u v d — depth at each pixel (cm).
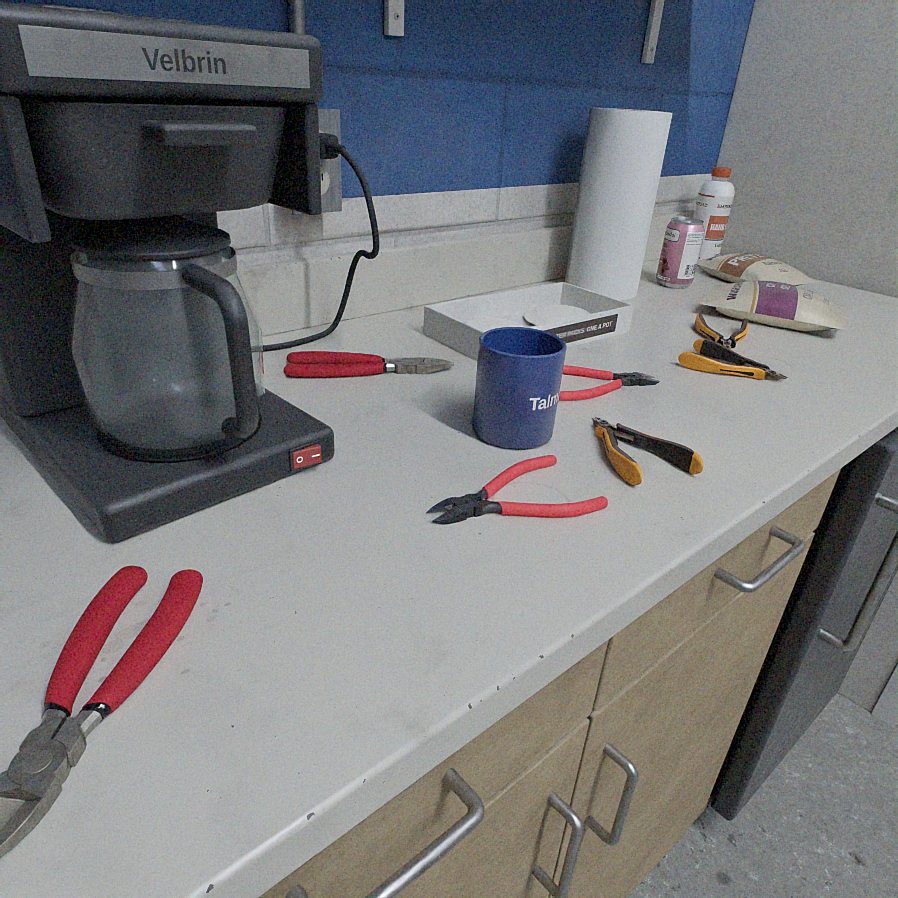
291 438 55.7
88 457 51.3
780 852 122.6
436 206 98.8
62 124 36.6
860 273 128.6
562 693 53.2
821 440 68.4
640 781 80.5
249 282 81.9
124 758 33.0
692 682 77.8
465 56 91.7
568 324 87.0
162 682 37.1
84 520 49.8
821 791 134.0
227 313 43.2
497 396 60.7
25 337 53.3
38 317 53.4
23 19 32.7
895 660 144.5
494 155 102.1
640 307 107.5
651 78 118.7
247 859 29.2
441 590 45.1
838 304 106.1
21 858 28.6
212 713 35.5
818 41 123.1
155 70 37.5
